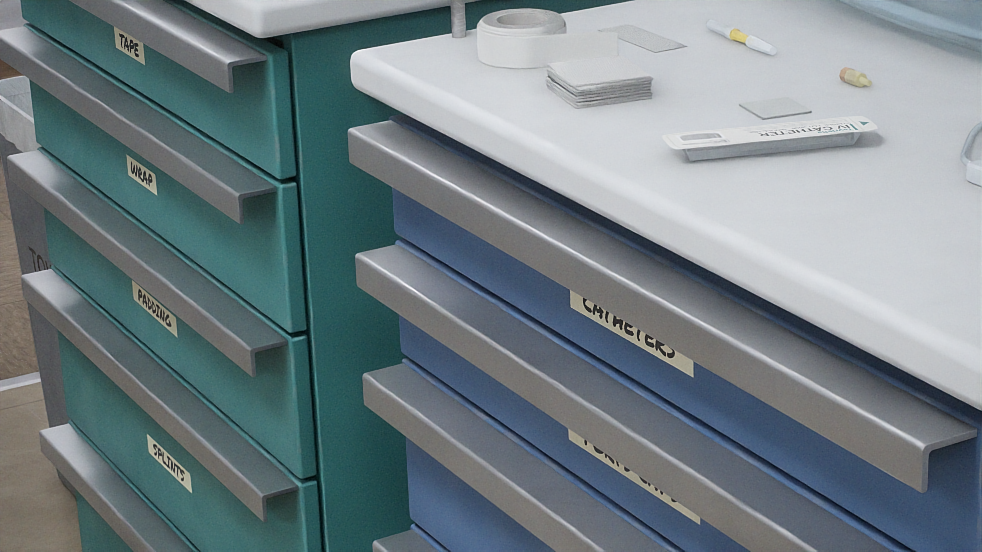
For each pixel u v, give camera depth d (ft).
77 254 7.143
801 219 3.803
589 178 4.107
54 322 7.150
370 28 5.551
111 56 6.460
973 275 3.537
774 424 3.847
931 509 3.510
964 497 3.431
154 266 6.250
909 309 3.416
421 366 5.095
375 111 5.628
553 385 4.295
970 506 3.423
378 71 4.797
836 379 3.554
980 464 3.381
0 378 11.187
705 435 4.050
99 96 6.370
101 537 7.568
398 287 4.817
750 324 3.776
